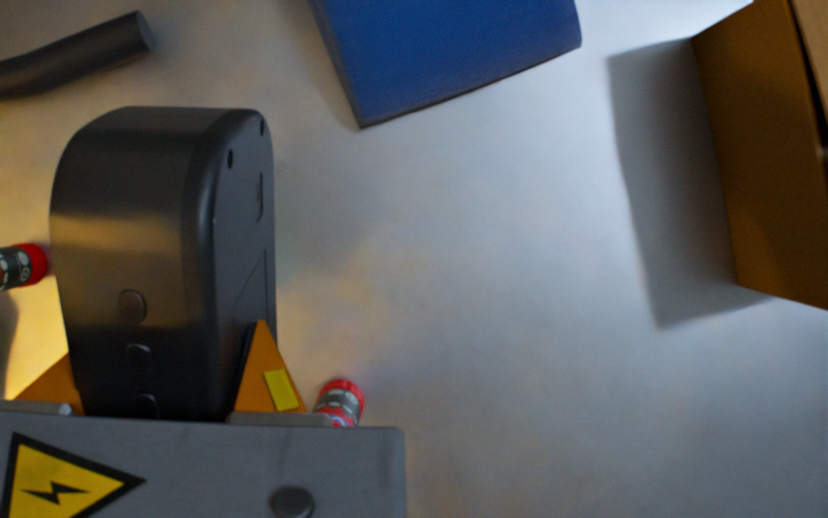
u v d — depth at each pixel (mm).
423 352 443
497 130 433
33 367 448
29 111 436
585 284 438
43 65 393
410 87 402
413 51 388
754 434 444
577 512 449
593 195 434
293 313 442
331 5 383
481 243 437
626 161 433
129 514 101
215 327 141
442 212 437
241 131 151
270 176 186
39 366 448
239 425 115
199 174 134
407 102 409
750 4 336
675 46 427
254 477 107
